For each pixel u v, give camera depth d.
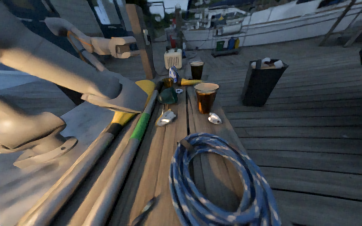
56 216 0.250
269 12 5.093
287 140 1.150
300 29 4.723
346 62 2.485
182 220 0.214
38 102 2.147
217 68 3.182
